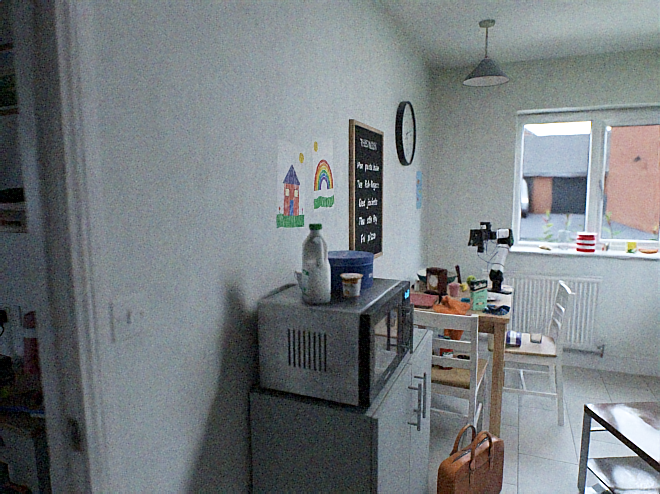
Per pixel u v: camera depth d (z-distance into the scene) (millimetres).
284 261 1532
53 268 799
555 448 2475
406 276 3256
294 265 1603
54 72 748
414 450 1644
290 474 1298
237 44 1227
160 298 1001
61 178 769
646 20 2647
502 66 3594
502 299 2847
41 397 1520
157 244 986
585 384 3285
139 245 938
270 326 1284
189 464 1114
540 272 3658
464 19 2661
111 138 861
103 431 855
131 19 891
